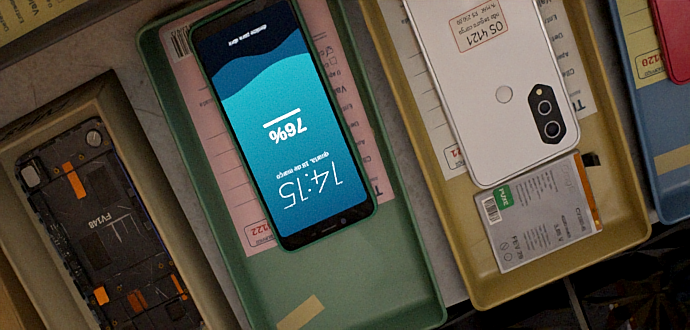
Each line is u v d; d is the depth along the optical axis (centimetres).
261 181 66.4
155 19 62.2
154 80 62.5
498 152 65.8
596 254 66.8
